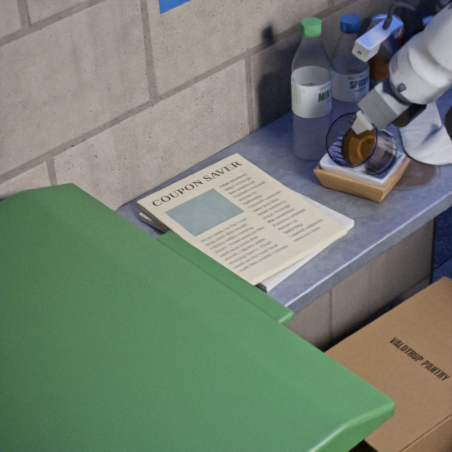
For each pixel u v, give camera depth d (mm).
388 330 2131
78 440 1181
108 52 1630
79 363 1274
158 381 1246
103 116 1678
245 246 1645
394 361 2066
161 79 1728
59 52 1568
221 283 1421
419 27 1567
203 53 1768
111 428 1193
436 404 1976
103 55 1626
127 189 1782
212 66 1795
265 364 1261
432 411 1964
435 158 1817
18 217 1504
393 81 1570
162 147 1796
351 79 1818
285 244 1643
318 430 1177
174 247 1483
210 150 1879
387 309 2533
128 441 1177
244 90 1873
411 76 1540
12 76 1530
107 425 1196
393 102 1593
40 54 1546
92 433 1188
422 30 1570
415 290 2587
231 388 1232
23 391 1243
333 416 1193
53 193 1565
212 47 1776
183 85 1770
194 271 1433
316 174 1771
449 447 2007
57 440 1183
